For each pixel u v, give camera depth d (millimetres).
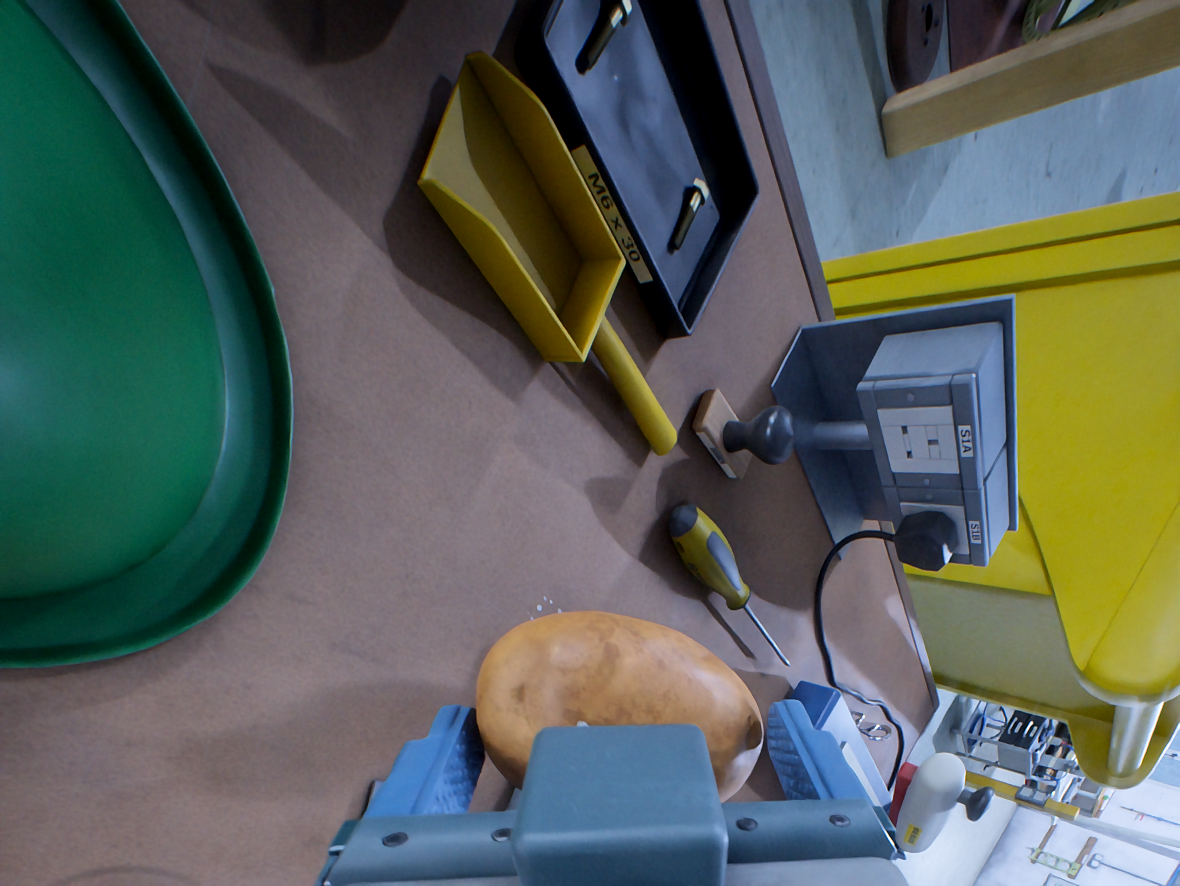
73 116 162
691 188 333
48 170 147
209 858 304
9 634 221
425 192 247
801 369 454
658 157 314
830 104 1334
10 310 135
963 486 443
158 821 281
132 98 190
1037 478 897
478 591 347
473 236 258
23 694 232
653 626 174
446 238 266
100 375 157
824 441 493
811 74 1271
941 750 4079
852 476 555
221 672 274
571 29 264
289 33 210
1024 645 1180
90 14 179
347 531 287
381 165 241
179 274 194
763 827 115
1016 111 1321
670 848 78
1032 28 1596
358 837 107
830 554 567
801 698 633
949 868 6036
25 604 220
